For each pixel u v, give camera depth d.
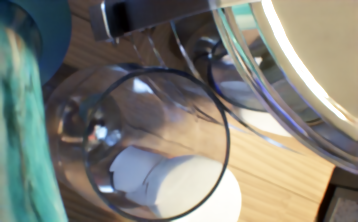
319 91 0.157
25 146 0.124
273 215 0.421
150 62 0.297
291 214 0.426
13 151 0.119
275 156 0.419
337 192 1.395
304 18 0.155
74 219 0.369
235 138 0.407
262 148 0.415
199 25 0.176
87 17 0.367
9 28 0.175
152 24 0.232
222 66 0.174
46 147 0.136
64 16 0.207
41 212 0.106
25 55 0.167
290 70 0.154
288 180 0.424
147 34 0.263
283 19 0.154
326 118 0.157
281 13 0.154
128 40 0.378
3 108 0.133
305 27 0.156
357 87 0.160
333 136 0.161
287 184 0.424
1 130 0.125
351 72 0.159
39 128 0.139
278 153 0.420
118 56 0.376
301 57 0.156
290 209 0.426
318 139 0.164
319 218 1.448
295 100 0.158
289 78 0.154
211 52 0.177
